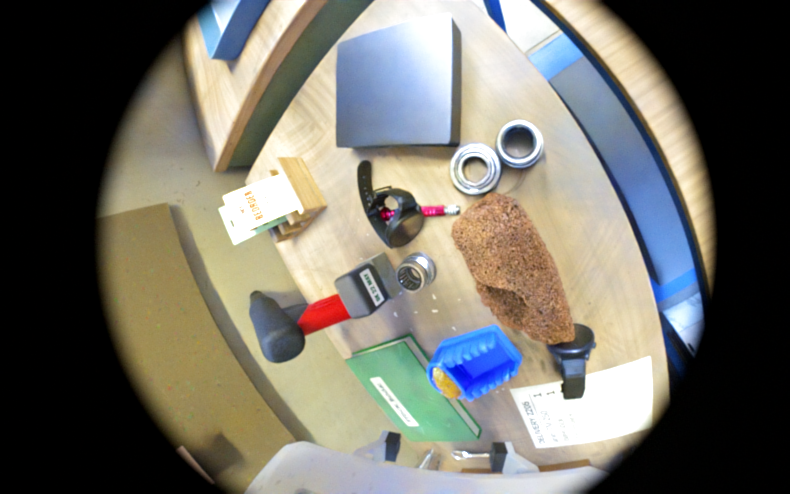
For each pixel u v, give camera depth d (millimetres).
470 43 194
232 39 233
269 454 245
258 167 395
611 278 192
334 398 382
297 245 393
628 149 548
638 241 647
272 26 226
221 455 200
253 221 284
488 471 332
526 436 283
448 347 285
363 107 227
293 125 328
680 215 210
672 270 548
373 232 309
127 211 233
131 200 251
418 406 334
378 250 313
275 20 221
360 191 279
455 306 282
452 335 295
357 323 373
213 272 329
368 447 133
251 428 250
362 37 204
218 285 327
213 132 348
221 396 245
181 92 377
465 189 226
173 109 353
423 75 191
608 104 540
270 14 223
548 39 722
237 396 261
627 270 182
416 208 242
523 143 202
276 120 385
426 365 317
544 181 203
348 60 219
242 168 450
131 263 220
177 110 360
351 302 250
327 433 337
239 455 217
